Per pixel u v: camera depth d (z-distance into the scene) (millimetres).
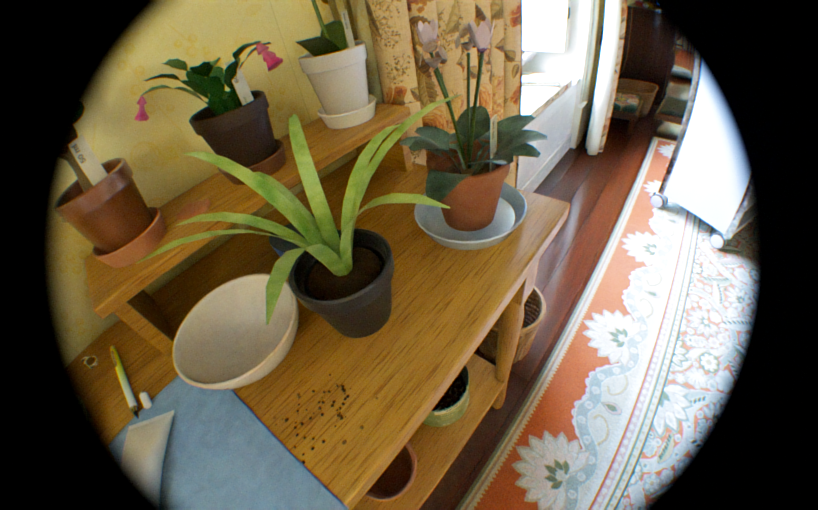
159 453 243
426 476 654
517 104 715
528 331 870
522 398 941
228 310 335
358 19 543
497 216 419
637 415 826
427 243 410
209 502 221
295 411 275
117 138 347
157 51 342
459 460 846
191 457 251
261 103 344
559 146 1796
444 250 395
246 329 337
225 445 257
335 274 293
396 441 246
